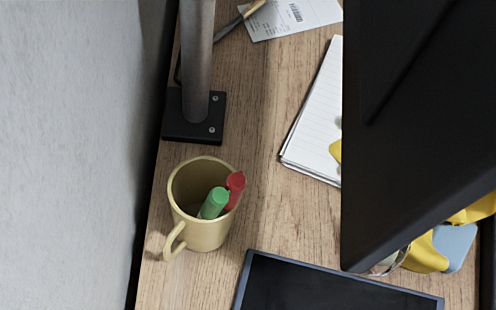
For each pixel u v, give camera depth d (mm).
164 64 566
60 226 227
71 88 221
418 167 192
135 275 512
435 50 187
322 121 459
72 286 261
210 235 377
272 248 435
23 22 160
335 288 416
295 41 502
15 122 163
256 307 410
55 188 214
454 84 169
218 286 425
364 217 253
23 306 190
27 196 181
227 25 494
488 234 428
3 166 157
